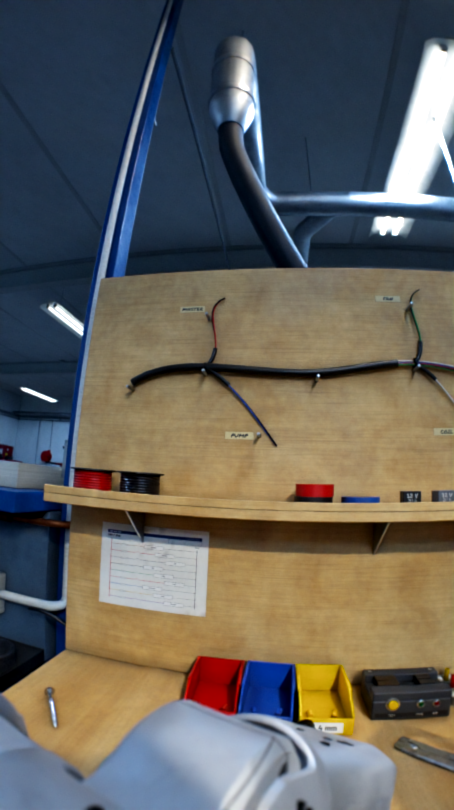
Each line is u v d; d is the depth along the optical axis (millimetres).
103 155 2462
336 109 1999
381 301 670
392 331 654
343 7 1362
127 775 73
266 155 2445
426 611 529
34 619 672
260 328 695
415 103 1547
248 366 665
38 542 712
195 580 603
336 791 99
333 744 122
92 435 696
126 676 533
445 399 609
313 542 590
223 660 537
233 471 639
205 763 74
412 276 673
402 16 1345
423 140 1769
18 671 564
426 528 564
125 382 711
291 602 570
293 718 432
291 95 1937
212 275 739
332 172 2545
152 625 593
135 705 450
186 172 2649
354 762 112
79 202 2968
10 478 715
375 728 393
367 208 2000
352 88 1832
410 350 640
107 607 612
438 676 487
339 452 619
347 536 583
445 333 636
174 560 616
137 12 1444
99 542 644
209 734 85
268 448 640
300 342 676
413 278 672
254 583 588
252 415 658
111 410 702
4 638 665
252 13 1448
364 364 632
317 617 557
